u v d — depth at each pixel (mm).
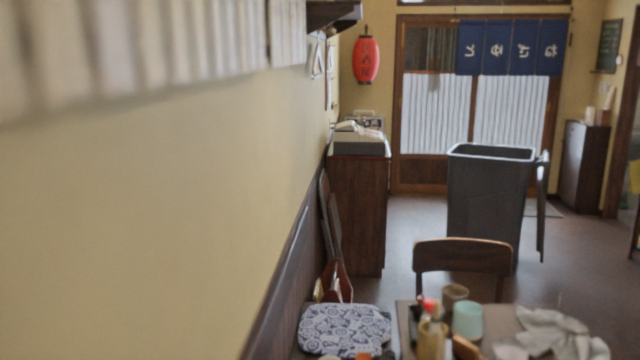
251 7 996
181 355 722
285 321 1750
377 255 3487
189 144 734
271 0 1204
